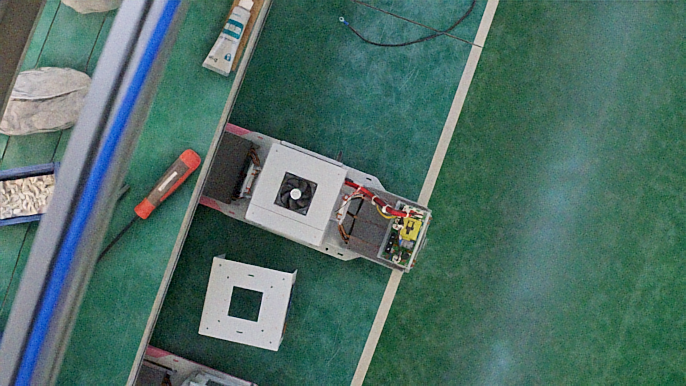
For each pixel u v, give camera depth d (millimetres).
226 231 1695
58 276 614
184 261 1694
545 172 2498
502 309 2489
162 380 1607
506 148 2500
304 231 1511
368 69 1703
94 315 1349
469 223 2495
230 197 1609
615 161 2499
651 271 2491
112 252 1351
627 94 2503
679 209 2495
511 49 2507
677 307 2489
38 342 614
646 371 2484
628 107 2502
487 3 1706
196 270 1694
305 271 1694
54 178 1344
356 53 1703
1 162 1357
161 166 1354
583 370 2485
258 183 1513
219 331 1539
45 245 626
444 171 2498
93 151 640
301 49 1704
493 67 2505
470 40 1704
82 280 649
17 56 1109
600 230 2494
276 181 1513
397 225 1531
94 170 617
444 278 2491
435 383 2485
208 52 1358
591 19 2509
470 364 2486
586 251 2493
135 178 1354
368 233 1635
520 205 2496
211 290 1541
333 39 1704
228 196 1602
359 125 1700
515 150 2500
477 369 2485
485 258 2493
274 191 1512
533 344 2487
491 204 2496
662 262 2492
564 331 2488
